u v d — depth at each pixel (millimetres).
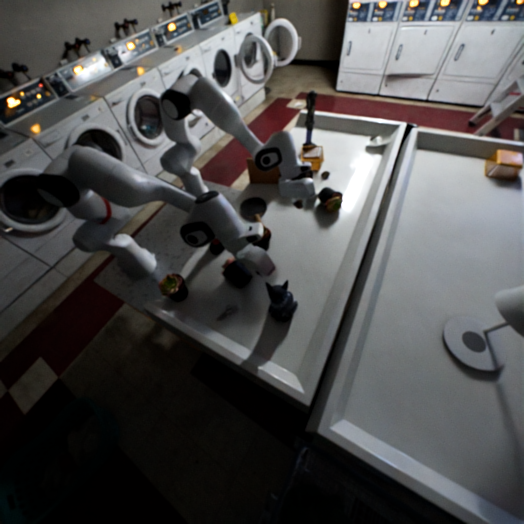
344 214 1189
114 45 2272
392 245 1048
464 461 625
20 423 1586
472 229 1040
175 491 1286
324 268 1029
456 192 1176
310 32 4201
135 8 2602
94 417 1477
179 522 1212
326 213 1208
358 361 794
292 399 726
